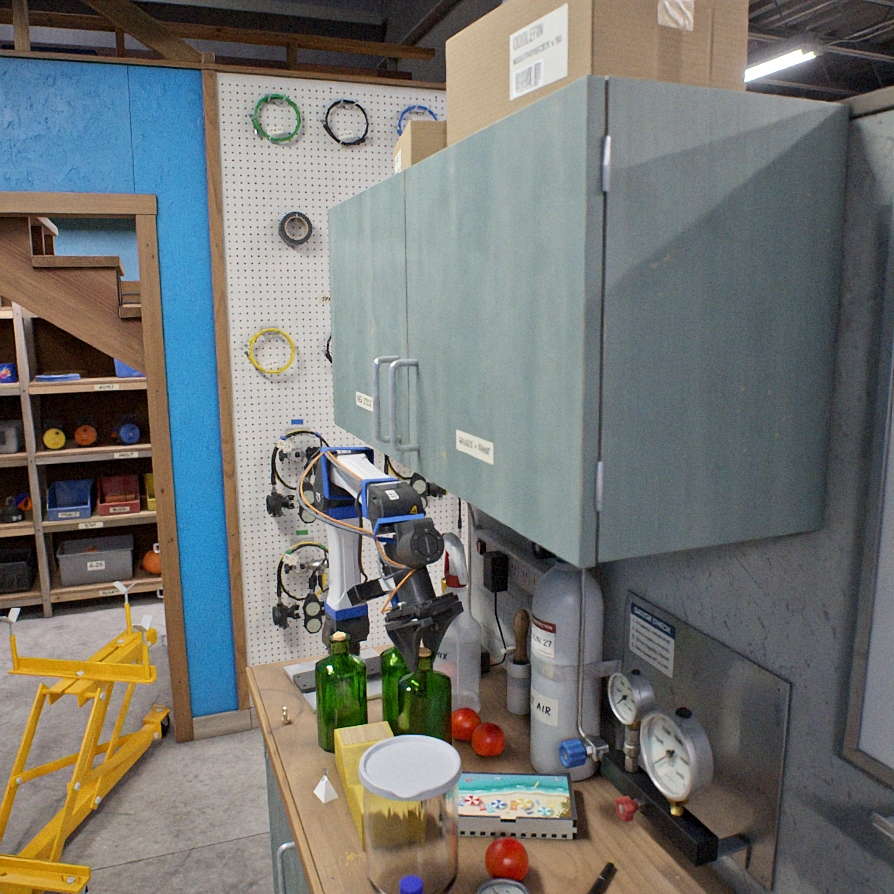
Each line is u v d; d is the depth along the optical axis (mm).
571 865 1037
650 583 1120
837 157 747
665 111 673
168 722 3095
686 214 697
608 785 1213
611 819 1131
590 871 1025
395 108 2919
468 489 955
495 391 861
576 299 688
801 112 724
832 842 831
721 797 993
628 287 688
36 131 2516
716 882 998
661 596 1098
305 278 2904
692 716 937
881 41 4723
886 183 717
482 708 1456
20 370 3984
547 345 743
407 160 1235
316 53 4907
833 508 804
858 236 751
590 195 662
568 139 680
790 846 890
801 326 764
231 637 3016
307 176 2847
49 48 3388
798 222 743
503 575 1485
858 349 761
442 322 997
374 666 1587
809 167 737
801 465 792
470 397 929
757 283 737
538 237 744
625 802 990
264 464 2961
